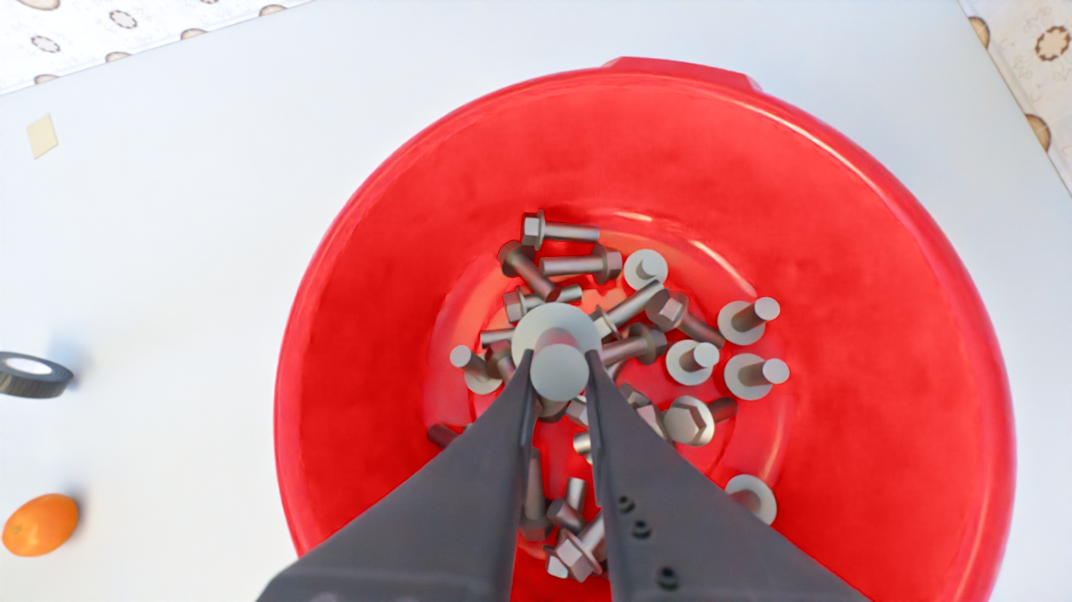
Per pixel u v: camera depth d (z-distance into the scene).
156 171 0.490
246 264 0.440
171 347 0.429
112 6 0.486
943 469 0.210
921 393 0.230
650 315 0.327
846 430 0.279
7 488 0.416
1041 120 0.354
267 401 0.399
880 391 0.257
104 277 0.463
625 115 0.292
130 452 0.406
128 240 0.471
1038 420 0.309
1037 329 0.324
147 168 0.493
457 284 0.392
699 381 0.332
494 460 0.089
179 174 0.484
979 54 0.385
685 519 0.072
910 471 0.227
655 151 0.316
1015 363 0.320
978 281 0.338
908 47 0.397
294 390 0.251
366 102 0.471
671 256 0.377
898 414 0.242
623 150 0.323
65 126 0.531
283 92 0.492
